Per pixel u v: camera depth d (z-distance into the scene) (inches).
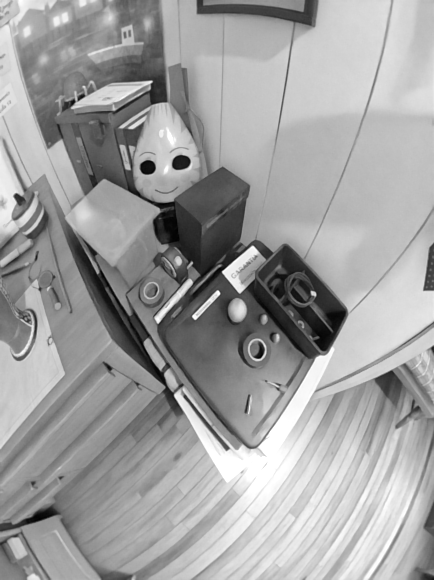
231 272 17.98
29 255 14.61
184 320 16.03
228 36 10.46
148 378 19.47
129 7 12.78
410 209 7.86
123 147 17.78
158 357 21.69
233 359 14.61
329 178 11.86
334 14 5.10
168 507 25.92
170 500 26.62
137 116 17.75
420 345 10.08
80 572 12.41
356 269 13.47
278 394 13.31
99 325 11.81
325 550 18.71
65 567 10.90
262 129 13.82
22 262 14.24
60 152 23.55
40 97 16.14
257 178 17.07
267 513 25.08
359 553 15.53
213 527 24.20
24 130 16.90
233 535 23.28
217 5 8.54
